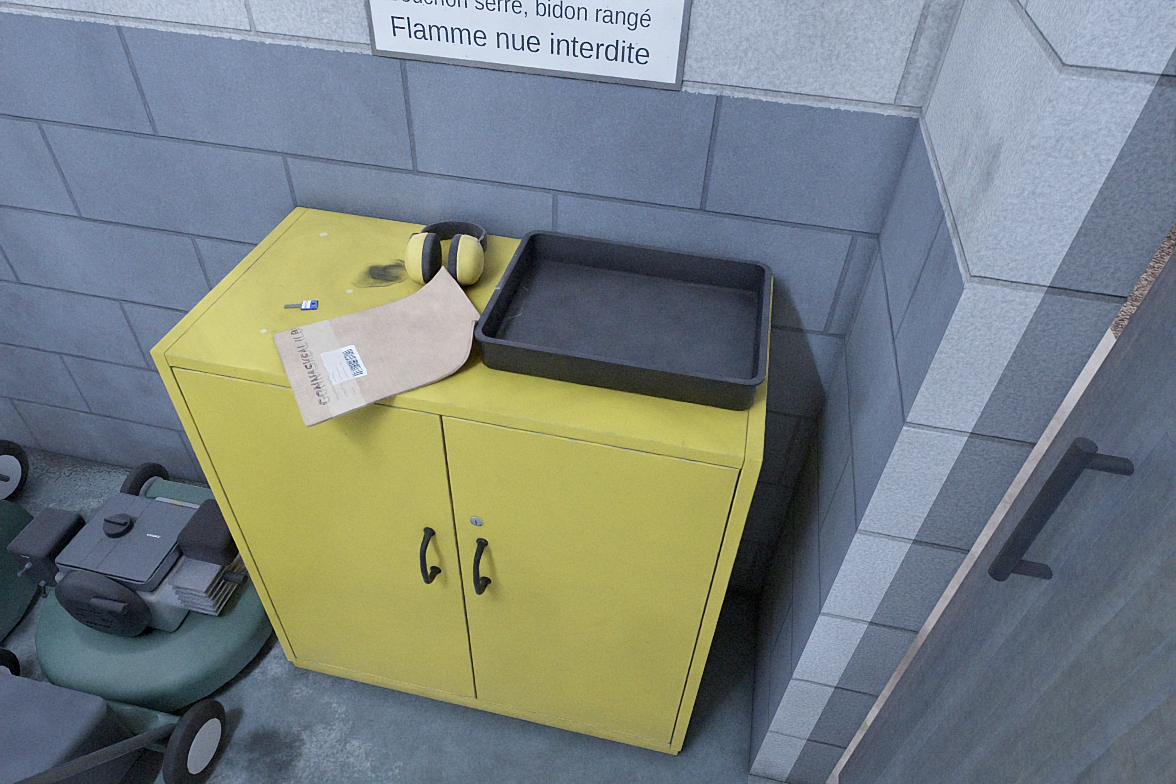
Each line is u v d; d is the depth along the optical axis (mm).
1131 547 731
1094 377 855
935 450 940
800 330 1403
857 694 1334
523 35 1157
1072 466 761
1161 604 678
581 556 1234
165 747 1516
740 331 1209
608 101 1200
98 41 1321
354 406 1055
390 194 1399
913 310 969
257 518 1367
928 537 1042
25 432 2187
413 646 1561
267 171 1424
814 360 1440
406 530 1292
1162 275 760
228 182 1459
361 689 1735
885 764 1324
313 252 1339
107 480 2158
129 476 1955
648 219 1321
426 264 1217
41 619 1685
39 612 1848
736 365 1146
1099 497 795
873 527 1052
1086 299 770
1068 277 759
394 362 1122
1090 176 693
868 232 1251
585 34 1137
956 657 1102
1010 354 830
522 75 1202
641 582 1246
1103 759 723
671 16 1096
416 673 1640
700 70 1140
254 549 1441
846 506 1151
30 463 2195
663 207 1300
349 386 1080
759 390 1111
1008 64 775
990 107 807
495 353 1098
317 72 1273
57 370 1963
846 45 1076
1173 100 639
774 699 1474
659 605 1278
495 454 1114
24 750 1312
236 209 1498
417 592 1417
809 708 1399
